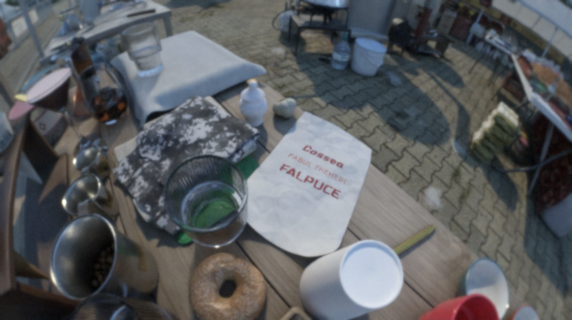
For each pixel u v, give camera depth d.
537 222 1.045
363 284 0.139
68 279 0.129
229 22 3.091
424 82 2.287
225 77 0.450
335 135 0.403
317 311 0.186
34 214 0.208
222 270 0.212
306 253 0.244
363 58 2.017
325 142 0.388
